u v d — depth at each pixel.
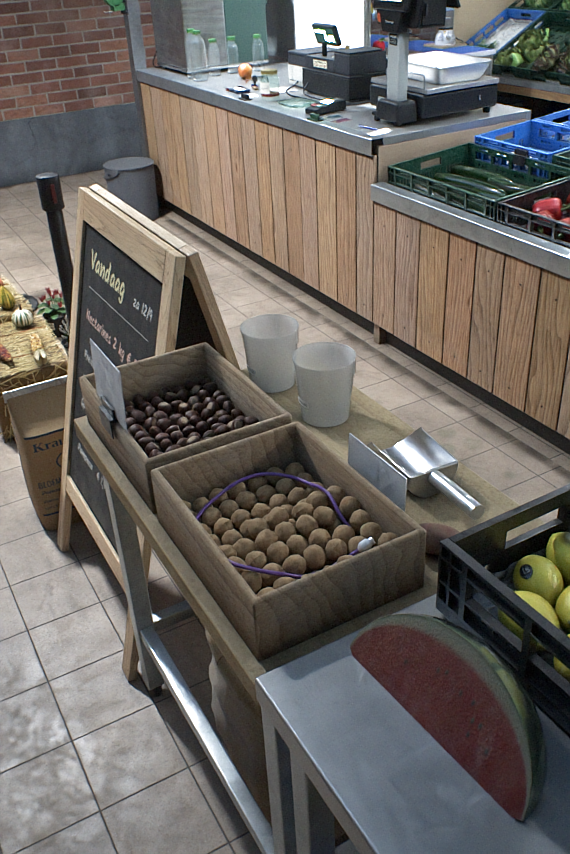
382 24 3.109
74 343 2.151
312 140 3.453
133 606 1.780
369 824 0.795
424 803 0.811
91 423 1.529
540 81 5.283
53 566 2.370
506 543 1.041
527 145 3.372
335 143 3.284
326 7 4.555
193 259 1.575
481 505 1.196
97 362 1.375
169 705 1.923
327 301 3.864
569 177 2.780
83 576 2.327
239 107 3.921
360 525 1.160
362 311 3.505
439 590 1.011
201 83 4.390
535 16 5.779
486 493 1.307
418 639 0.909
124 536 1.684
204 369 1.623
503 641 0.936
